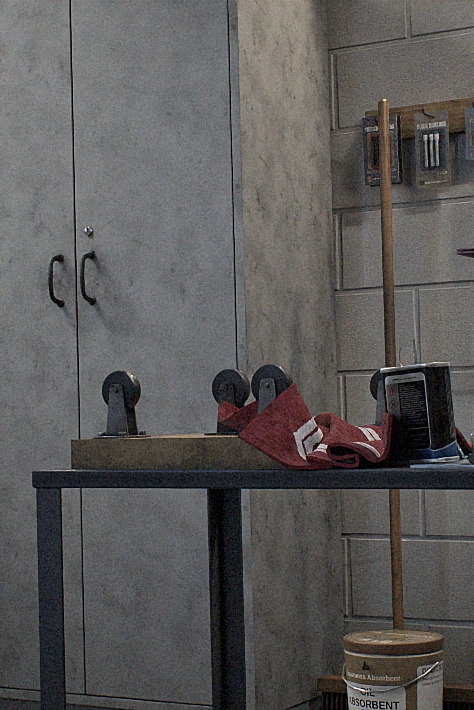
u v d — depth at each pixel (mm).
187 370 3405
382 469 1594
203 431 3381
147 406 3457
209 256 3381
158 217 3451
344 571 3731
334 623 3658
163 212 3445
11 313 3658
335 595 3669
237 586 2185
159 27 3460
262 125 3438
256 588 3326
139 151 3481
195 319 3397
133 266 3483
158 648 3430
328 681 3493
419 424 1627
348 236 3742
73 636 3548
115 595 3491
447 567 3595
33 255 3628
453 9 3614
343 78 3758
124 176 3501
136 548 3465
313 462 1627
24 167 3647
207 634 3366
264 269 3418
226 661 2192
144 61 3479
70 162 3579
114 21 3523
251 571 3313
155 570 3438
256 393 1730
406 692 3122
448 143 3571
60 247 3589
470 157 3543
